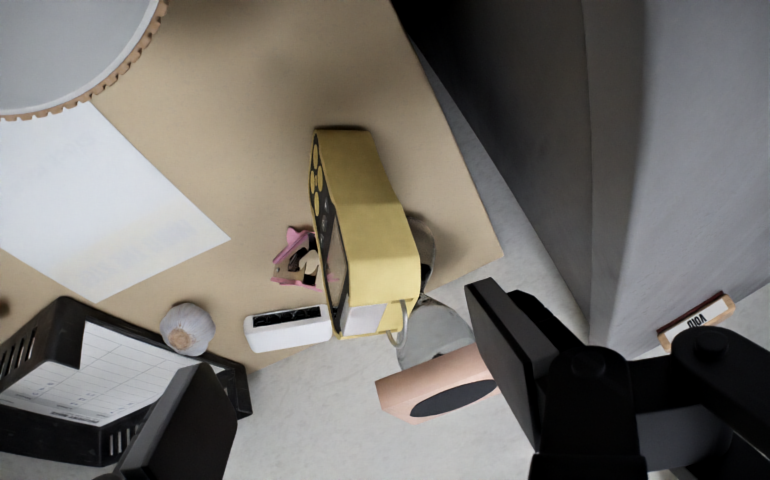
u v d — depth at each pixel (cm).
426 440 39.2
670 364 5.5
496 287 9.0
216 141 23.6
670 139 9.4
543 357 6.3
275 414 47.6
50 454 44.9
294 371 49.5
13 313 29.3
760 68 8.0
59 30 10.4
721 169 11.4
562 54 14.2
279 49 20.3
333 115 24.7
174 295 34.1
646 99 8.2
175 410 7.5
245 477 44.9
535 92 20.0
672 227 13.7
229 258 32.4
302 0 18.6
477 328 9.6
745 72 8.0
